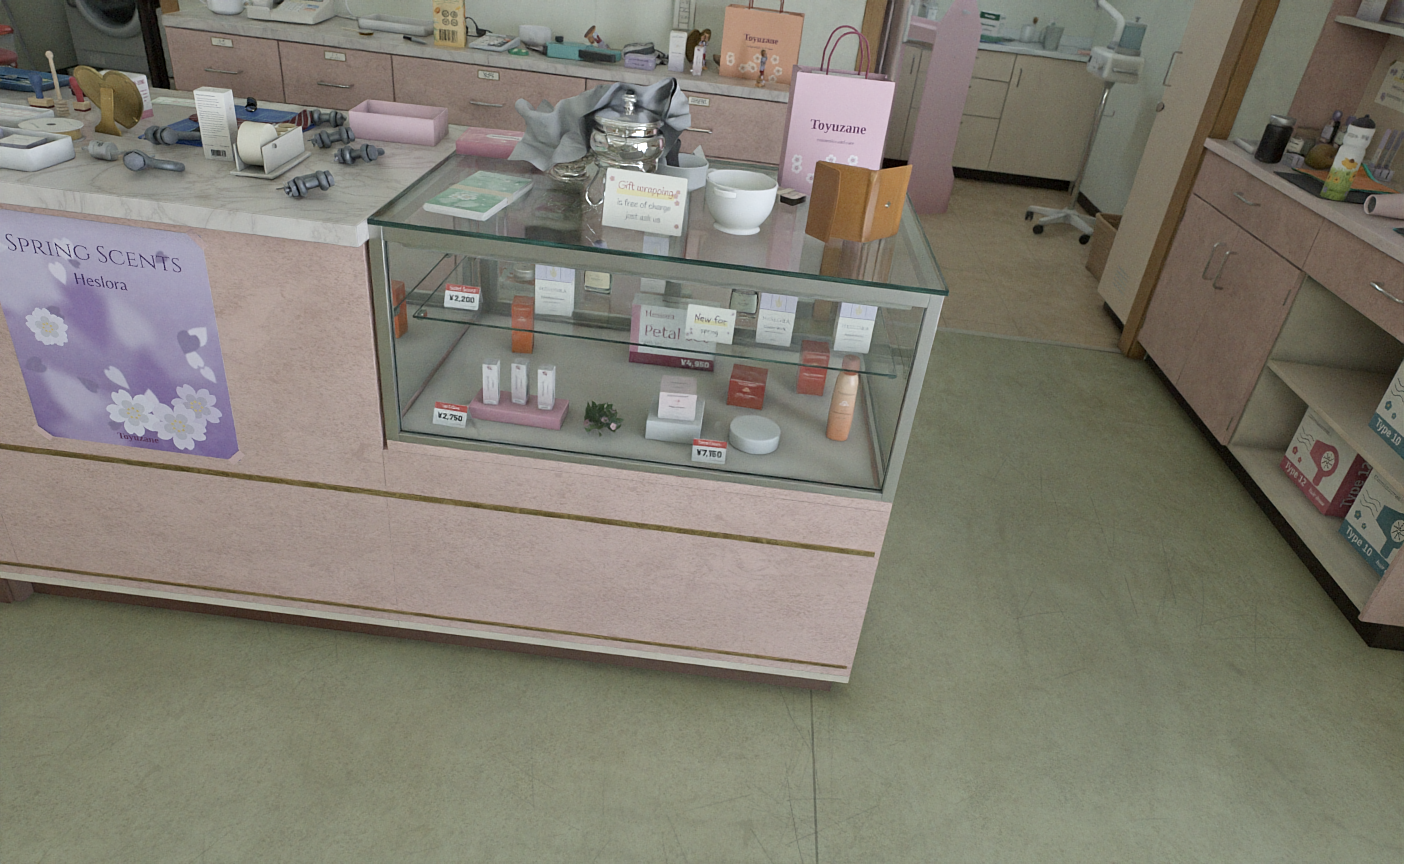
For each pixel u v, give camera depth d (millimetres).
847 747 1774
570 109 1563
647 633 1777
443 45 2817
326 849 1481
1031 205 5383
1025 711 1905
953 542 2394
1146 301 3457
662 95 1531
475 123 2870
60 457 1653
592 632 1785
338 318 1477
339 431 1587
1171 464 2877
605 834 1558
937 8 5406
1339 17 2906
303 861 1460
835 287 1397
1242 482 2811
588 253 1395
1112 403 3209
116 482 1673
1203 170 3170
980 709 1896
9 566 1795
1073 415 3097
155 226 1417
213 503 1684
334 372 1528
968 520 2489
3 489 1698
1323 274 2453
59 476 1675
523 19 3099
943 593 2209
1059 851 1624
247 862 1448
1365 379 2632
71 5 5301
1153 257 3443
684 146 2865
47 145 1418
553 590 1737
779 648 1775
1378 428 2325
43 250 1448
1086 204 5404
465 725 1722
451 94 2830
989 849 1612
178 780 1559
